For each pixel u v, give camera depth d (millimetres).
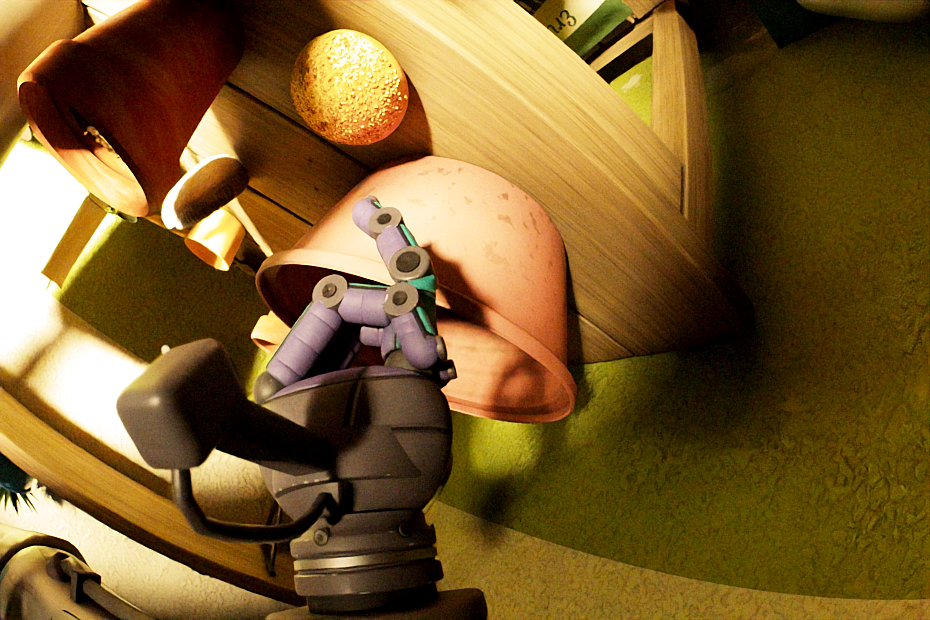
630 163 238
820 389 240
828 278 267
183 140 182
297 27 188
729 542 244
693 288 282
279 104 251
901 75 221
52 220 426
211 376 55
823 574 169
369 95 189
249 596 500
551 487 435
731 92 470
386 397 99
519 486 478
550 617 334
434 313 125
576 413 465
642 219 244
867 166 254
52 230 426
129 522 314
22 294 385
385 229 137
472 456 591
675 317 324
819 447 221
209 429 51
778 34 371
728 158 432
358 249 201
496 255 218
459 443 637
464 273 202
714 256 281
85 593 69
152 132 146
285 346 111
